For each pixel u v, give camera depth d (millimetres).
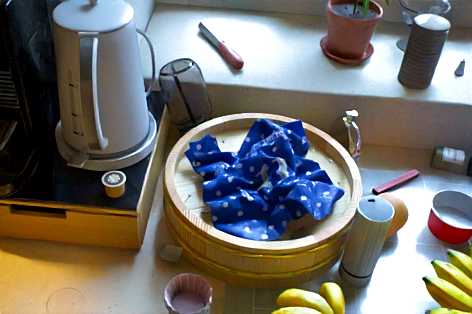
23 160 870
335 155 995
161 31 1225
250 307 842
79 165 862
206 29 1201
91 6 824
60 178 897
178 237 888
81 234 896
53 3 1034
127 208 856
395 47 1223
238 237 821
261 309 841
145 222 932
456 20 1301
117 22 800
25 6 802
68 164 865
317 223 882
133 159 923
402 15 1303
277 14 1314
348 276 874
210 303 805
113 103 856
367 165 1105
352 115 1031
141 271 884
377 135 1138
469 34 1286
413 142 1143
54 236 905
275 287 866
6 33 764
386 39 1249
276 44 1207
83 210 868
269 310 840
